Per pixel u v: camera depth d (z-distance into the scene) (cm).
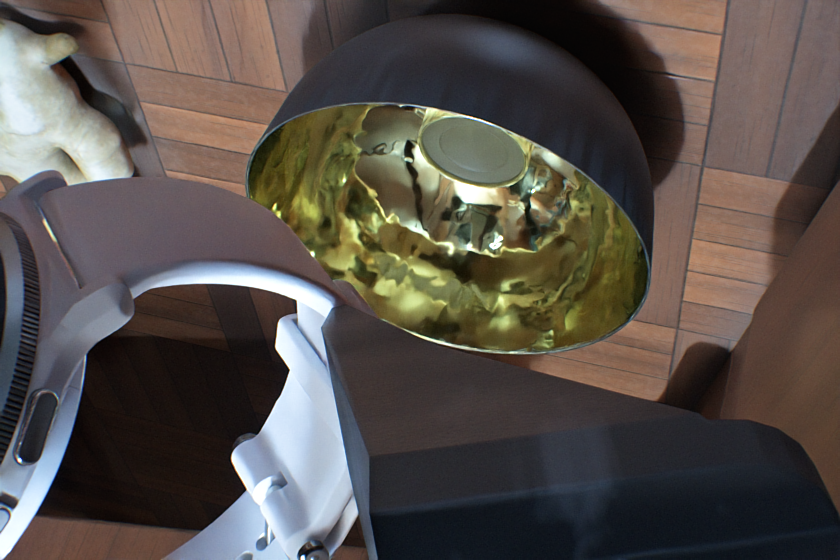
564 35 49.2
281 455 19.0
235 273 15.4
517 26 46.8
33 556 60.1
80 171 62.8
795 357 42.0
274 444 19.2
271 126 46.0
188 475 96.1
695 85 49.5
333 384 14.5
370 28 51.8
